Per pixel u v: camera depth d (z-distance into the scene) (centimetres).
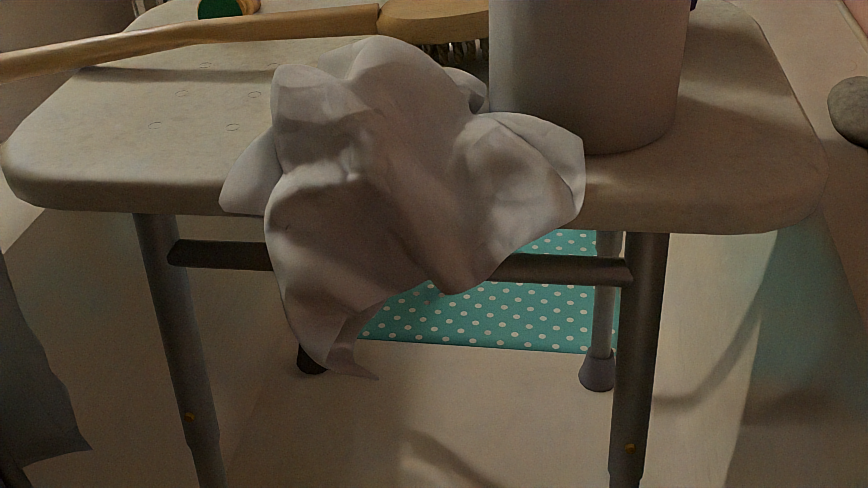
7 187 64.8
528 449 83.1
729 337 77.3
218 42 56.2
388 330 98.2
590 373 88.4
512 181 41.4
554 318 98.7
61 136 50.2
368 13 54.4
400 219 40.2
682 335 91.0
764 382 65.9
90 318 68.4
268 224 41.7
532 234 39.9
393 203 39.8
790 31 82.9
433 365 93.4
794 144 45.5
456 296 102.9
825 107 69.6
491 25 45.7
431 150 42.9
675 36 43.1
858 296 50.6
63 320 64.8
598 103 43.5
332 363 41.1
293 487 80.6
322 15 54.8
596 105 43.5
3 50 119.2
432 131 43.4
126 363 73.5
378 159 39.7
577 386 89.8
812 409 54.6
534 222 40.2
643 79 43.2
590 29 41.1
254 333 95.7
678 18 42.6
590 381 88.7
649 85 43.6
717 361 79.3
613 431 55.3
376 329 98.5
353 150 40.0
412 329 98.2
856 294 50.8
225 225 93.1
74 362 66.2
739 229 42.4
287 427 86.9
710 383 79.8
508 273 49.0
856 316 49.8
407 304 102.0
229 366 90.2
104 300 70.5
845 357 50.2
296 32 55.2
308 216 41.2
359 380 92.0
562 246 110.4
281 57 58.6
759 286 70.8
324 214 41.4
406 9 54.0
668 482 78.4
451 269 40.9
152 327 77.8
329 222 41.7
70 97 54.6
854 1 84.6
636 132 45.0
